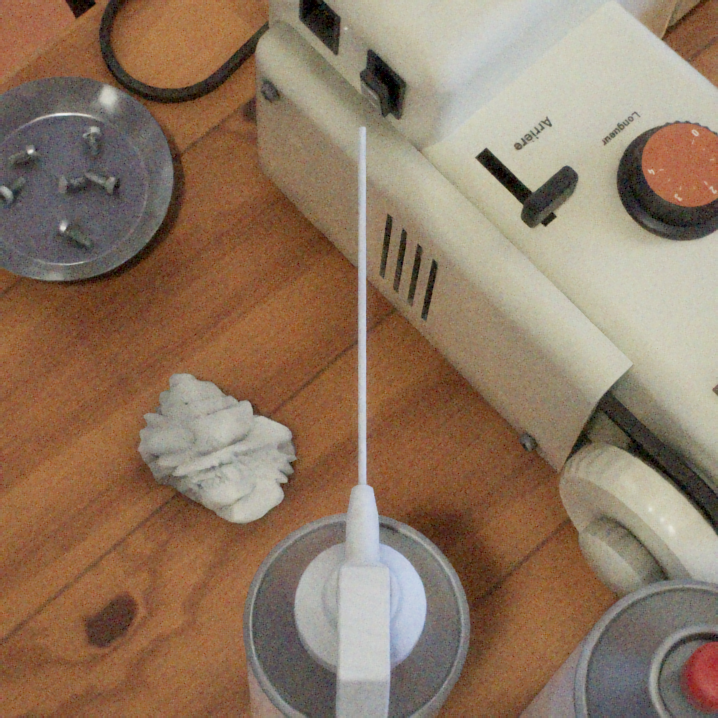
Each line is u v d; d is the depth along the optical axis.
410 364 0.742
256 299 0.749
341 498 0.723
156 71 0.781
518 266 0.642
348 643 0.487
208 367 0.738
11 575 0.707
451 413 0.736
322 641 0.504
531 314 0.639
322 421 0.733
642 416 0.658
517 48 0.638
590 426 0.707
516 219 0.648
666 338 0.635
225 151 0.770
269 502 0.705
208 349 0.741
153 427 0.717
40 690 0.693
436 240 0.652
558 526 0.723
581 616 0.712
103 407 0.731
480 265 0.644
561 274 0.643
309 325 0.746
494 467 0.730
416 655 0.520
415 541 0.545
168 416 0.715
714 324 0.638
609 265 0.643
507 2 0.621
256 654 0.531
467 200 0.649
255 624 0.534
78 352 0.738
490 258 0.643
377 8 0.619
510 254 0.643
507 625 0.709
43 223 0.744
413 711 0.529
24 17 1.639
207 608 0.706
